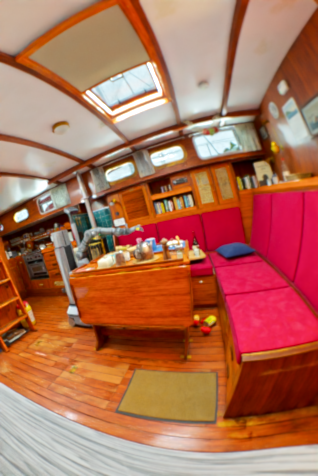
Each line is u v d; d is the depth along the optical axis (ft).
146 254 3.664
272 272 2.565
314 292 0.983
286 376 0.906
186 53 1.285
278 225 2.394
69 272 6.729
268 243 3.083
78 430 0.373
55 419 0.428
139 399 2.934
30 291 12.991
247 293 2.563
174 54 1.423
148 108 3.352
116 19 0.814
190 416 2.054
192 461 0.174
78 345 5.654
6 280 7.220
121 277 3.795
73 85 2.415
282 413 0.791
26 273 12.635
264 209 3.158
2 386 0.623
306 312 1.064
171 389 2.830
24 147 4.827
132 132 4.916
